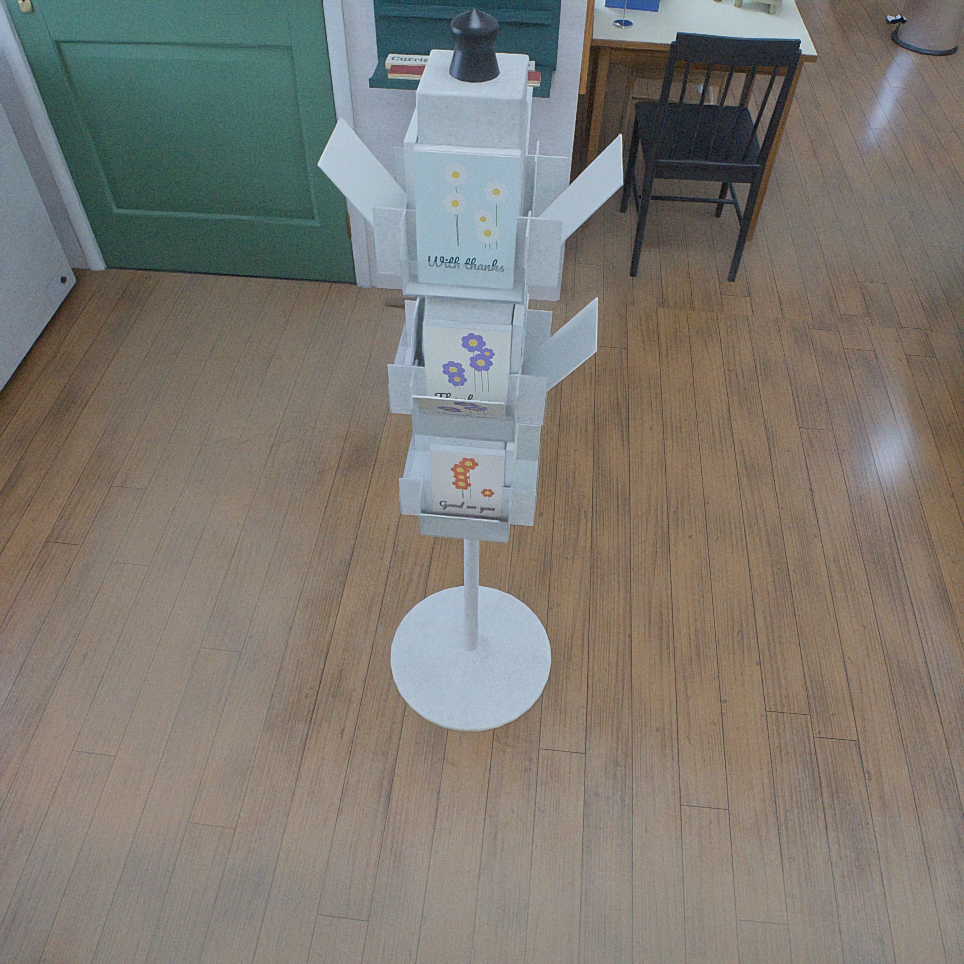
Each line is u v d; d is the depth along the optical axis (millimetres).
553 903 1662
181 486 2361
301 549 2225
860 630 2081
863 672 2005
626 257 3109
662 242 3178
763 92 4055
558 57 2280
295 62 2368
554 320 2861
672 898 1669
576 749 1875
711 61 2393
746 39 2336
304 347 2755
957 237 3250
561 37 2236
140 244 2936
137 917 1629
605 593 2147
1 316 2513
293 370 2681
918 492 2380
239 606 2107
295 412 2558
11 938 1595
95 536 2243
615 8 2814
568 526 2286
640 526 2289
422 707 1922
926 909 1652
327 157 995
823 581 2177
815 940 1616
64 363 2696
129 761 1840
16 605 2097
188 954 1588
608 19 2747
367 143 2545
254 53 2367
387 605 2116
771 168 2950
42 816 1754
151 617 2082
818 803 1797
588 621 2092
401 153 1099
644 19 2753
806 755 1868
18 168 2516
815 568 2204
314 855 1717
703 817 1777
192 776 1821
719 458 2456
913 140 3773
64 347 2747
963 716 1929
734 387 2655
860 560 2222
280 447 2463
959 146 3751
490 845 1736
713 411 2583
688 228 3244
